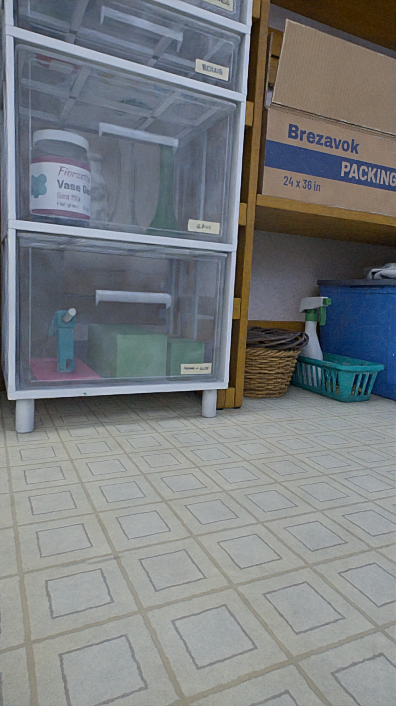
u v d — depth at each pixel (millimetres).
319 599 335
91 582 339
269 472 566
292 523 442
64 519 427
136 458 589
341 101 870
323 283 1191
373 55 864
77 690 251
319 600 333
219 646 285
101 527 416
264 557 383
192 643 287
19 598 319
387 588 353
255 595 334
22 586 332
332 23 1146
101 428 707
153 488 503
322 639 296
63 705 242
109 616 306
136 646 282
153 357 767
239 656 279
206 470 561
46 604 315
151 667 267
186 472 552
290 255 1237
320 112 860
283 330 1104
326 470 584
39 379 695
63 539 394
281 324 1223
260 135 843
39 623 297
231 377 878
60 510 444
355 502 497
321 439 712
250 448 651
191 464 578
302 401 967
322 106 857
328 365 982
